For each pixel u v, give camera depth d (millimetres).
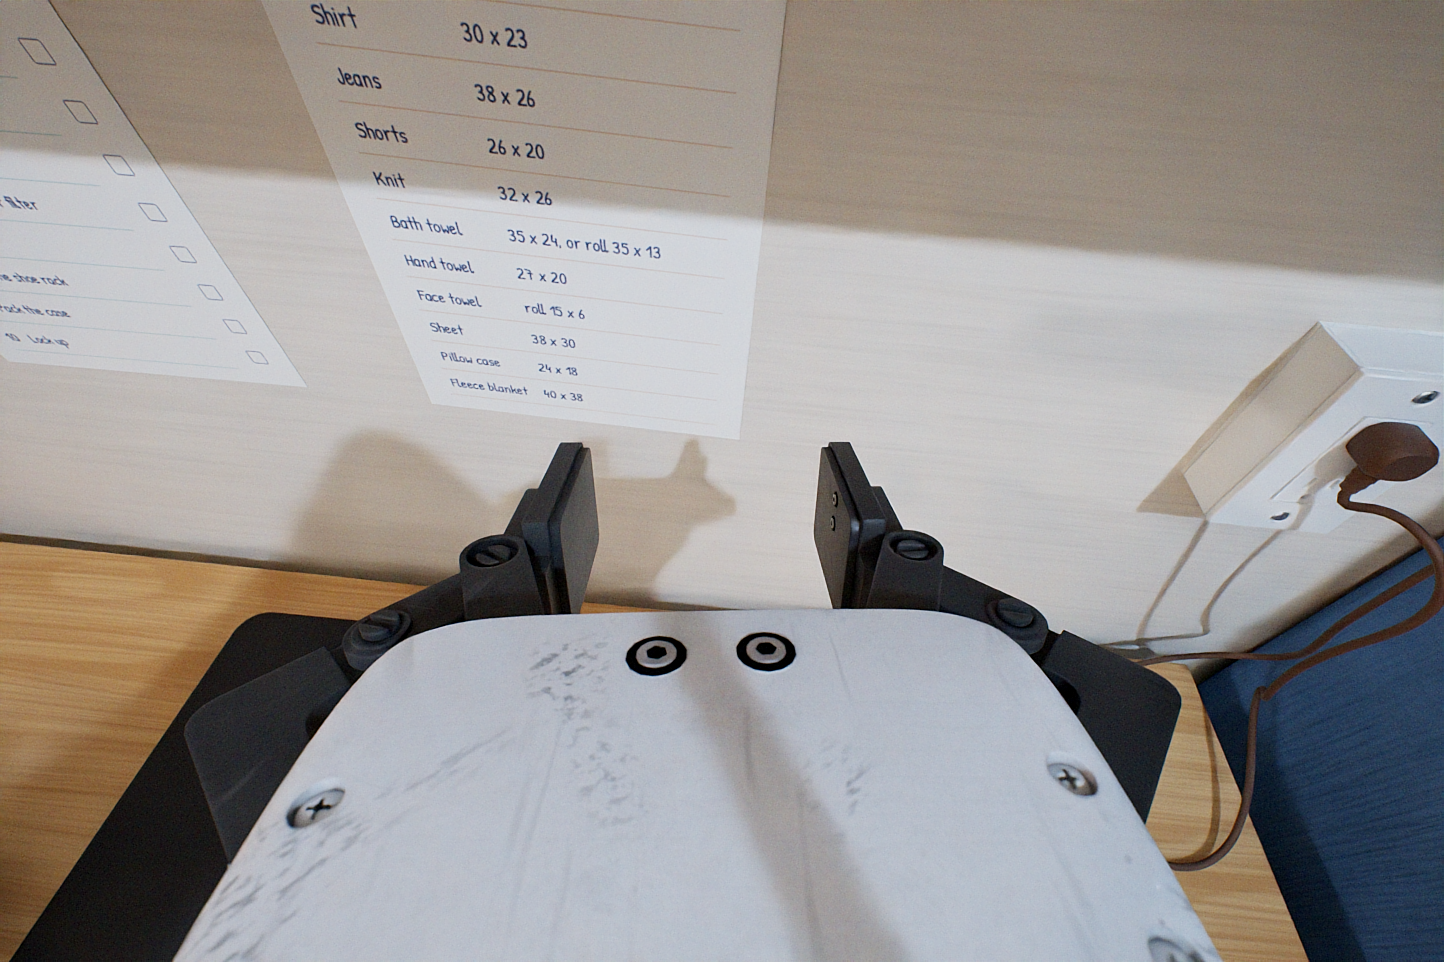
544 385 390
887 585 110
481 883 55
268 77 266
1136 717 95
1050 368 347
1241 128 249
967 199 280
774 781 65
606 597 600
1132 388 353
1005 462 408
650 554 533
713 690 76
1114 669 104
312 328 372
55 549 560
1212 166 261
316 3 243
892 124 259
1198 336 324
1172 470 401
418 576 600
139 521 566
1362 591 457
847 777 65
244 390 419
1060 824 63
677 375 374
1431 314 303
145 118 284
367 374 397
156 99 277
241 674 491
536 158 282
